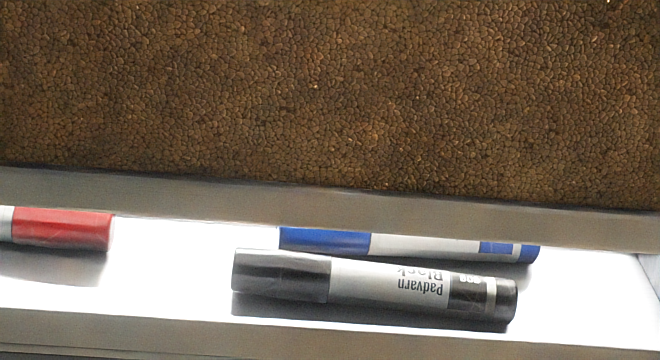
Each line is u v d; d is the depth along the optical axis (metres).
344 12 0.371
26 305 0.424
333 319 0.468
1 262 0.475
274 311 0.468
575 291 0.508
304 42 0.376
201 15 0.369
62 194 0.398
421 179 0.406
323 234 0.496
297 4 0.369
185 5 0.367
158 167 0.399
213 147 0.396
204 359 0.438
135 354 0.436
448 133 0.397
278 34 0.374
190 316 0.430
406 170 0.404
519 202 0.412
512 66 0.384
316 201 0.404
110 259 0.487
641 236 0.419
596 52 0.383
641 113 0.396
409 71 0.383
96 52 0.375
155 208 0.403
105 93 0.383
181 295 0.470
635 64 0.386
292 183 0.404
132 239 0.502
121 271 0.480
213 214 0.405
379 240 0.501
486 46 0.380
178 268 0.487
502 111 0.393
